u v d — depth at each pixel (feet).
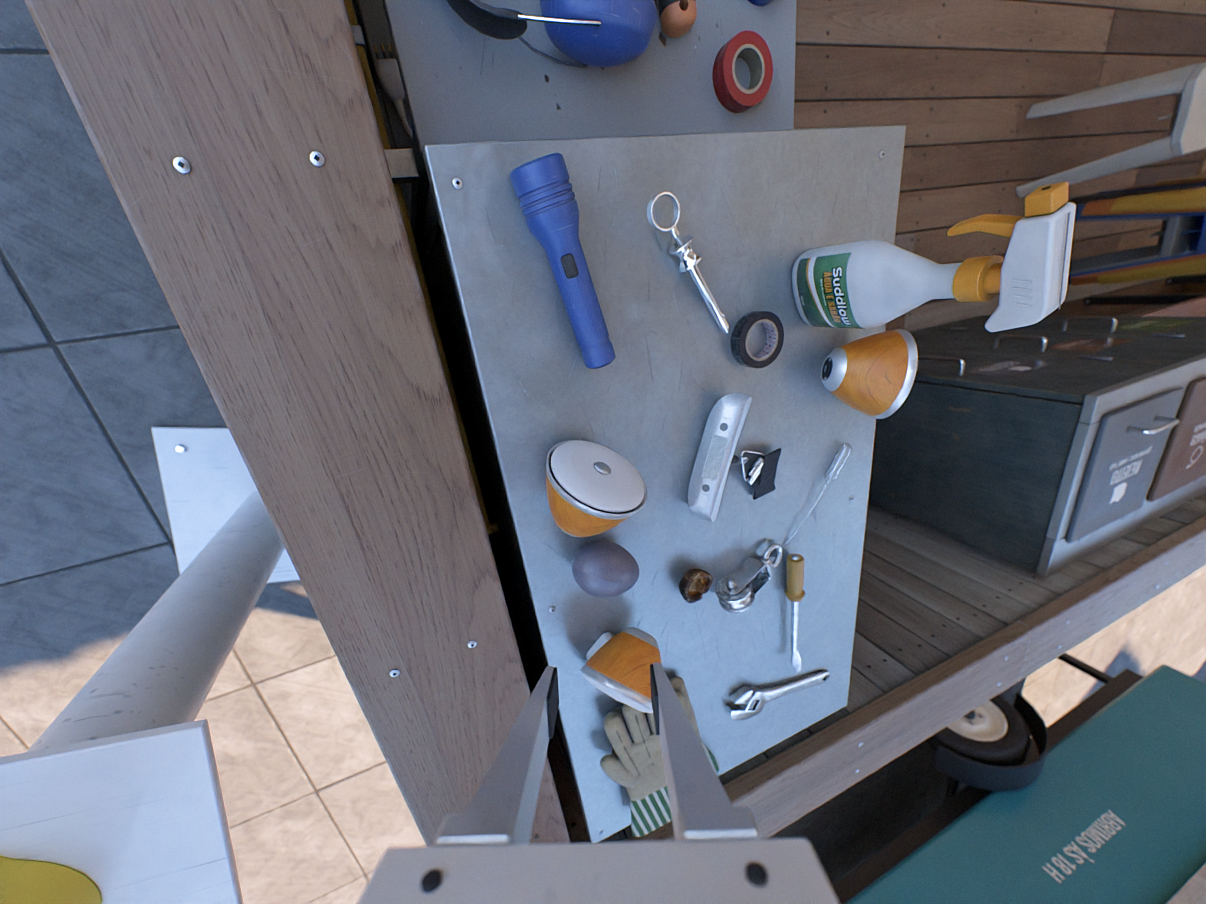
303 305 1.058
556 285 1.320
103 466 3.560
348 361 1.127
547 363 1.382
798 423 1.845
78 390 3.376
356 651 1.372
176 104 0.884
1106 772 8.217
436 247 1.792
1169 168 7.485
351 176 1.017
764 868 0.432
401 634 1.409
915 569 4.046
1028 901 6.917
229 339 1.027
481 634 1.518
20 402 3.274
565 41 1.247
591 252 1.328
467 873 0.447
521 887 0.430
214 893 1.557
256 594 2.894
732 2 1.498
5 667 3.723
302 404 1.119
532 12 1.308
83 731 1.672
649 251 1.392
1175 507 4.196
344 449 1.186
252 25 0.889
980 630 3.343
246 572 2.871
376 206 1.051
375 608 1.352
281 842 5.195
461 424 2.090
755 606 2.100
